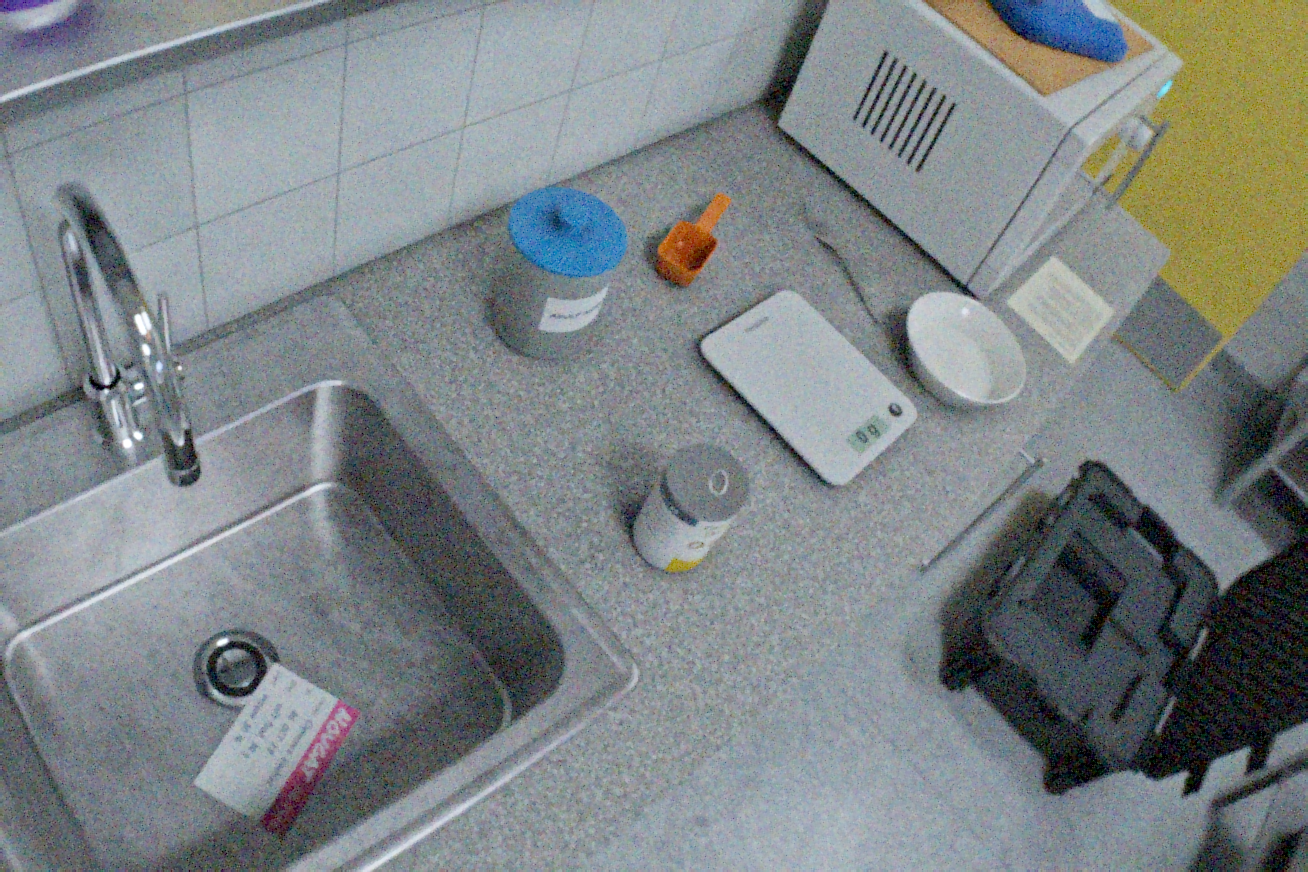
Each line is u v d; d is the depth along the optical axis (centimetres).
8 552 77.0
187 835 75.0
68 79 38.3
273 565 95.7
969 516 200.9
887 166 118.5
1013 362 104.3
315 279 99.7
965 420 101.0
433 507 89.1
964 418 101.2
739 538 86.9
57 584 84.4
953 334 109.6
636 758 71.1
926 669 173.2
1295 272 215.4
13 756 67.2
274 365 92.3
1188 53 203.0
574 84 105.1
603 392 96.6
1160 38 208.1
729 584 83.4
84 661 84.5
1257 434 233.5
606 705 73.7
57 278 76.0
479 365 96.5
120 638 87.0
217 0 43.3
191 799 77.5
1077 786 152.7
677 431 94.5
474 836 65.1
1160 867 142.2
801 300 107.5
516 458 89.7
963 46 102.7
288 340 94.6
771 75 134.6
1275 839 122.6
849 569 85.9
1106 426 226.5
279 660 88.5
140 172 74.5
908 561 87.3
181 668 86.2
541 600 79.7
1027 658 156.1
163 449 56.9
